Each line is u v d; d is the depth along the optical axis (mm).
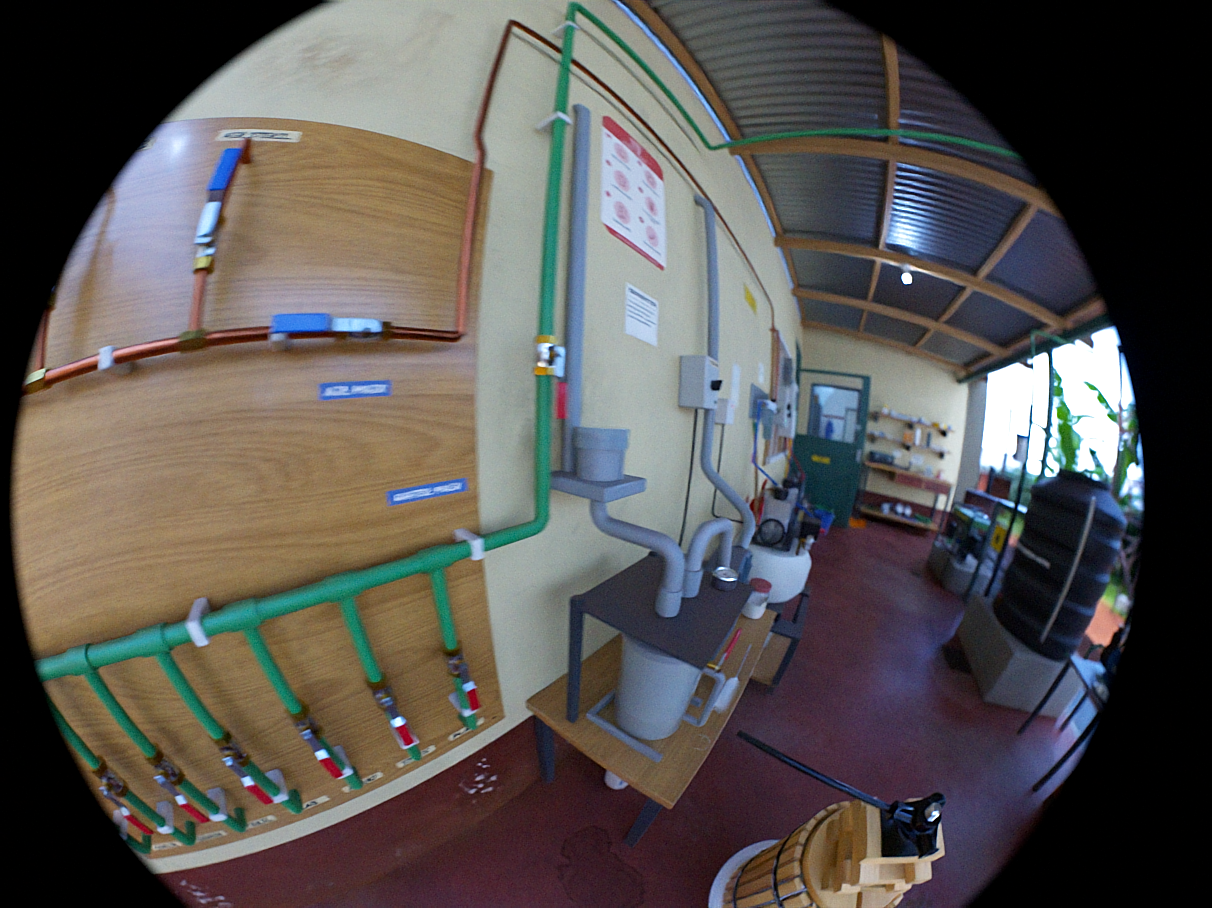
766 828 561
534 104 296
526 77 250
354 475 324
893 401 3270
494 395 459
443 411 394
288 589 277
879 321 2565
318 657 310
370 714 375
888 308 2043
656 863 522
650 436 824
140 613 121
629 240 588
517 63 219
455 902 367
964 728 532
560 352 418
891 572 2119
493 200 345
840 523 3357
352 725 350
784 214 1528
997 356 1348
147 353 90
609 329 613
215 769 159
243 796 181
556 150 319
